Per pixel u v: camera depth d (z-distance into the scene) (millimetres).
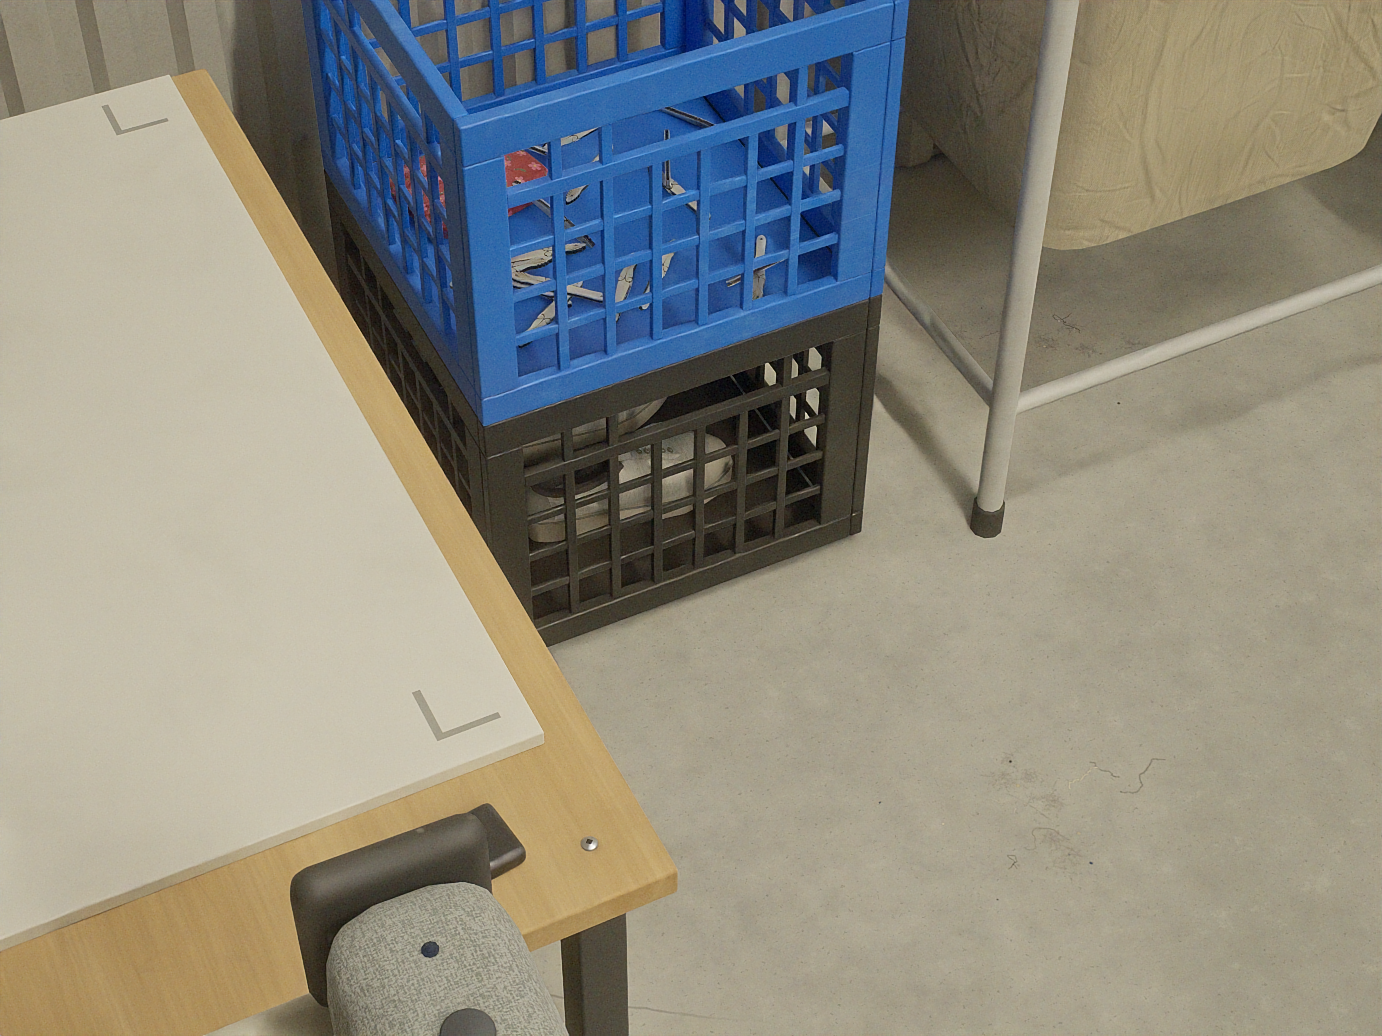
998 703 1871
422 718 1085
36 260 1304
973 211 2291
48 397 1229
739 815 1794
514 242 1818
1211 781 1819
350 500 1180
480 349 1628
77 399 1228
